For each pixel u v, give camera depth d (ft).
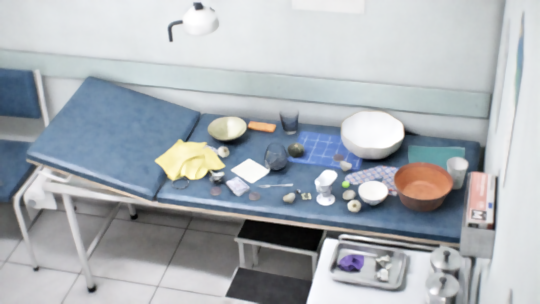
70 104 11.410
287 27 10.719
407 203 9.779
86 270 11.881
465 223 6.621
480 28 9.987
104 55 11.844
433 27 10.149
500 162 6.638
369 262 8.154
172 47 11.425
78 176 10.562
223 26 10.979
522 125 4.654
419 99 10.802
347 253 8.278
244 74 11.321
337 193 10.172
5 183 11.875
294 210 9.962
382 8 10.177
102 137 11.012
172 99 12.011
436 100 10.741
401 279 7.815
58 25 11.731
